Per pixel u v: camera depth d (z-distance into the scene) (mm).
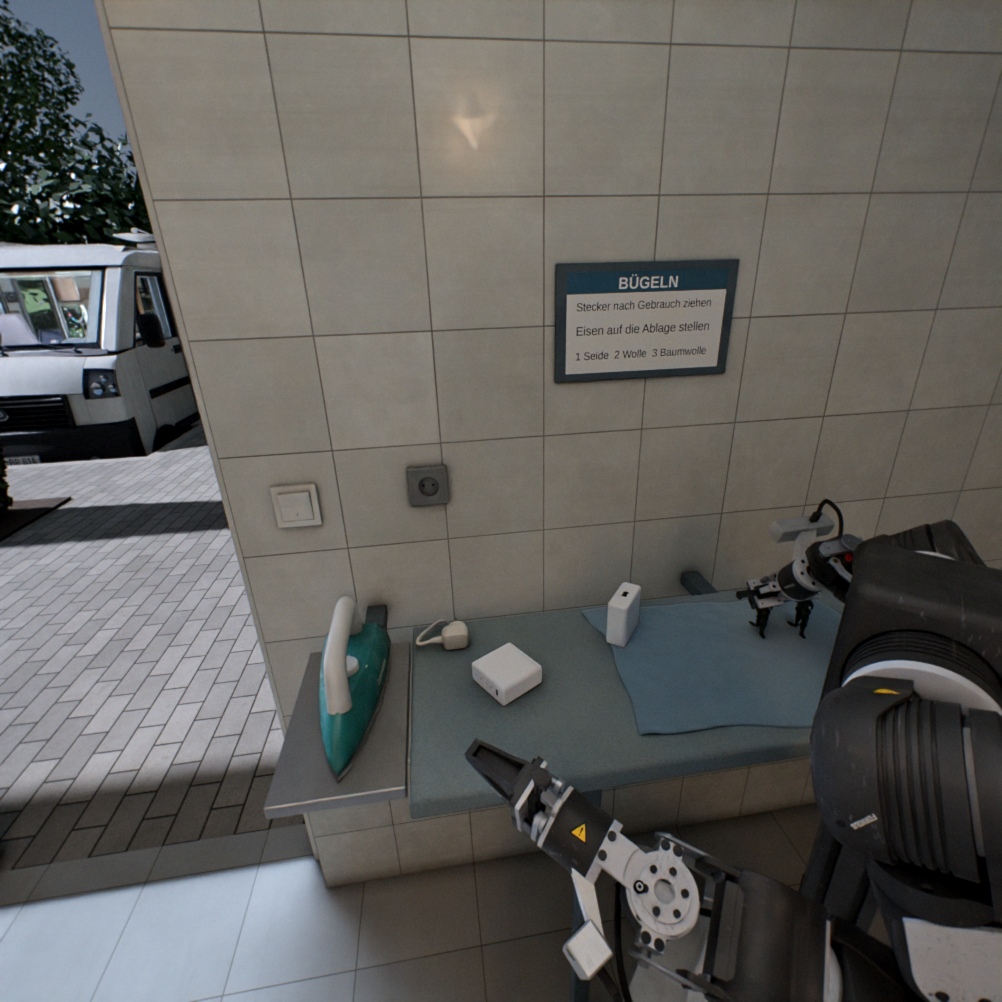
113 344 5361
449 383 939
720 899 415
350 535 1021
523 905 1341
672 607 981
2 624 2578
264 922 1322
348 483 981
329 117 767
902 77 861
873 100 867
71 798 1667
